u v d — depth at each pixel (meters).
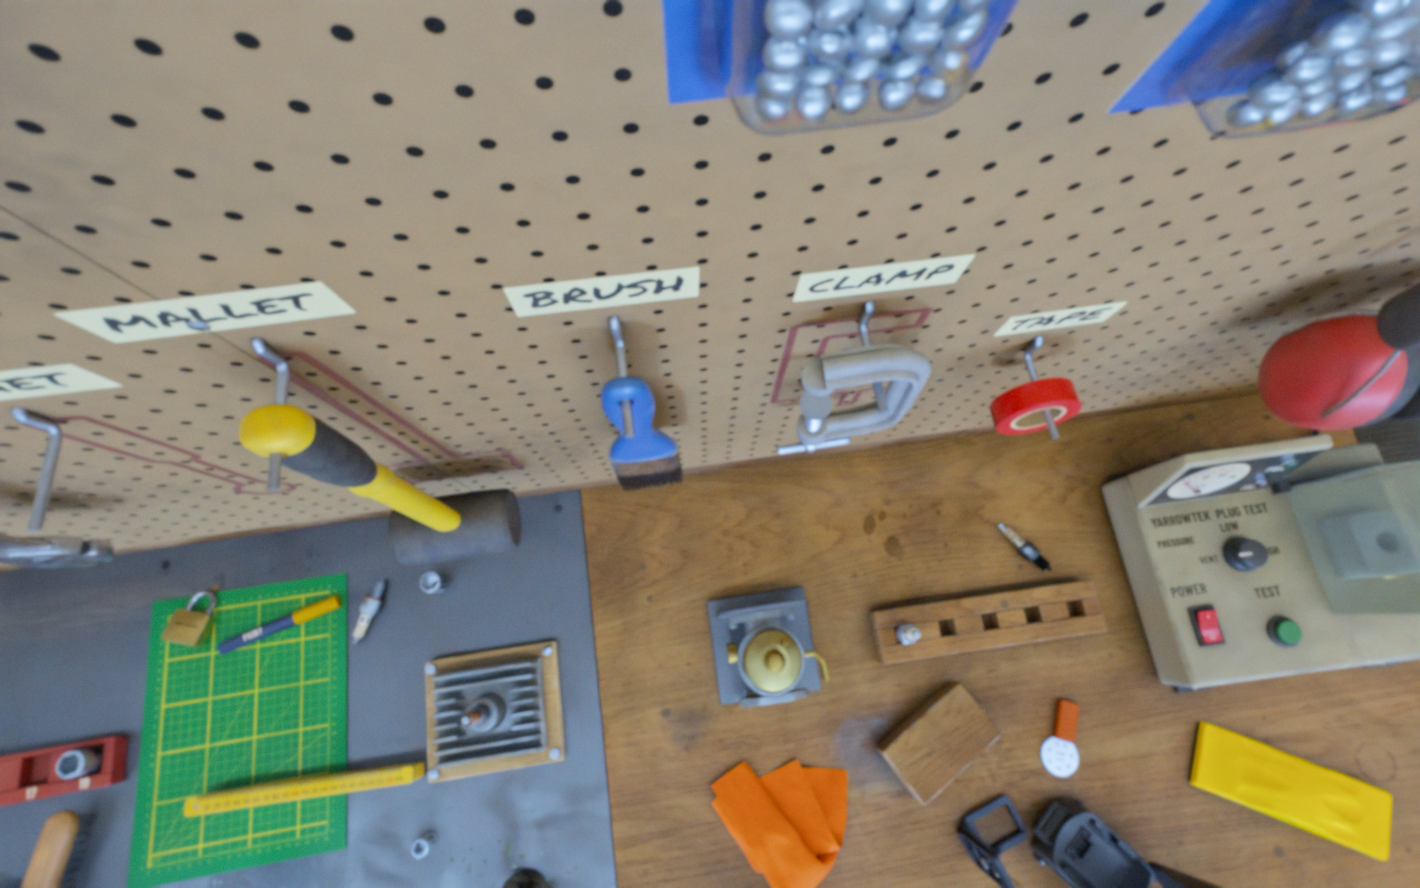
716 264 0.365
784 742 0.845
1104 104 0.289
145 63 0.209
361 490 0.466
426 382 0.456
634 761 0.838
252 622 0.870
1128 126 0.305
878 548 0.907
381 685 0.856
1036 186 0.339
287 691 0.851
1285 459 0.783
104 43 0.202
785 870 0.796
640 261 0.351
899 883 0.809
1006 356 0.579
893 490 0.927
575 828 0.819
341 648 0.864
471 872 0.806
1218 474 0.794
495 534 0.620
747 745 0.844
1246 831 0.830
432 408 0.502
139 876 0.801
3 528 0.633
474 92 0.234
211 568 0.889
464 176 0.272
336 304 0.348
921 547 0.908
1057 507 0.924
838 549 0.906
